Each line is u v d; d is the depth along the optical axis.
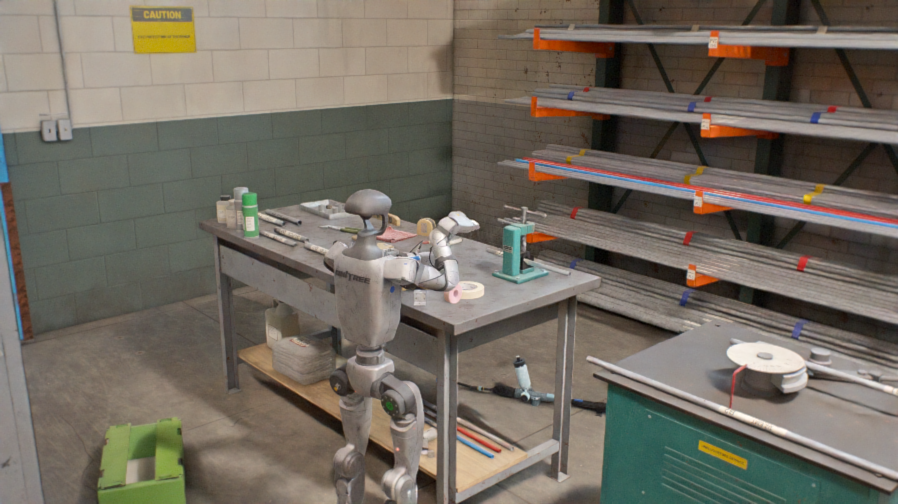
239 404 3.956
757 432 1.918
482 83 6.354
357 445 2.760
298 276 3.618
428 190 6.677
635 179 4.772
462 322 2.611
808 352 2.386
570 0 5.575
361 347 2.562
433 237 2.580
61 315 4.892
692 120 4.221
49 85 4.577
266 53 5.434
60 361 4.439
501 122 6.277
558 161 5.323
